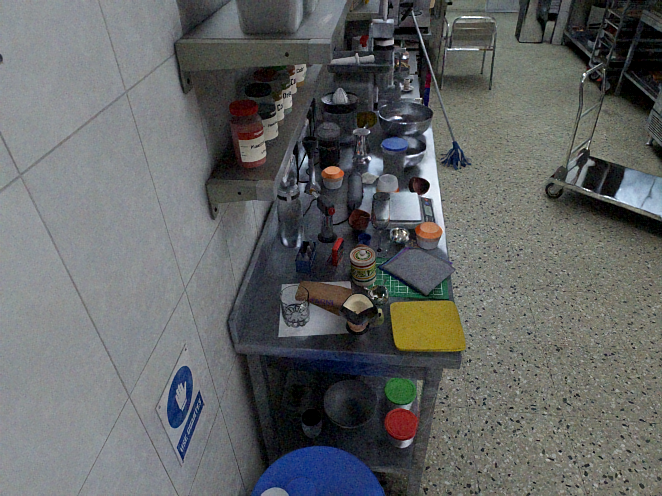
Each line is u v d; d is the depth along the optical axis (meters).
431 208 1.715
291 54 0.829
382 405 1.805
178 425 0.941
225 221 1.169
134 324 0.756
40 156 0.532
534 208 3.283
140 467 0.799
